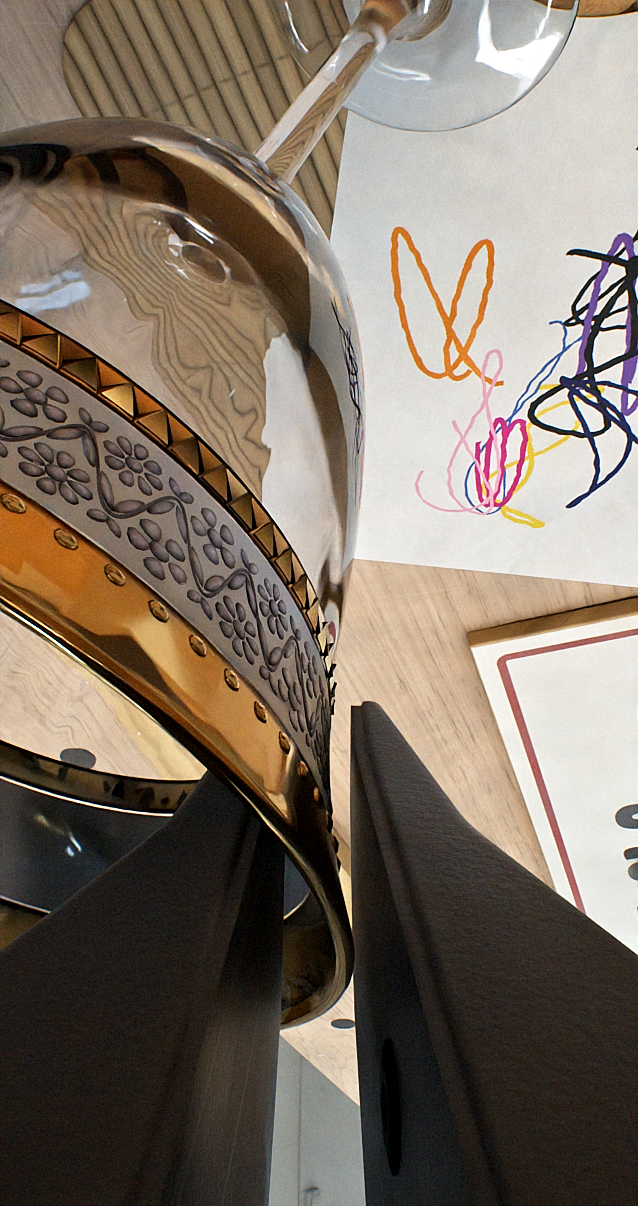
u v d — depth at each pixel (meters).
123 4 0.252
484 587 0.404
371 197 0.287
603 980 0.051
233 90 0.268
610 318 0.314
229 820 0.070
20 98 0.272
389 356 0.325
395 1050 0.061
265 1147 0.077
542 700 0.441
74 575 0.060
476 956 0.054
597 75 0.261
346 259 0.301
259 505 0.084
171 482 0.074
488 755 0.487
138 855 0.065
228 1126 0.056
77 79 0.266
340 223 0.292
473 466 0.359
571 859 0.537
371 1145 0.075
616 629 0.406
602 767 0.475
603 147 0.276
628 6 0.240
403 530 0.382
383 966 0.066
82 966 0.053
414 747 0.484
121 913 0.058
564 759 0.472
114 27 0.256
